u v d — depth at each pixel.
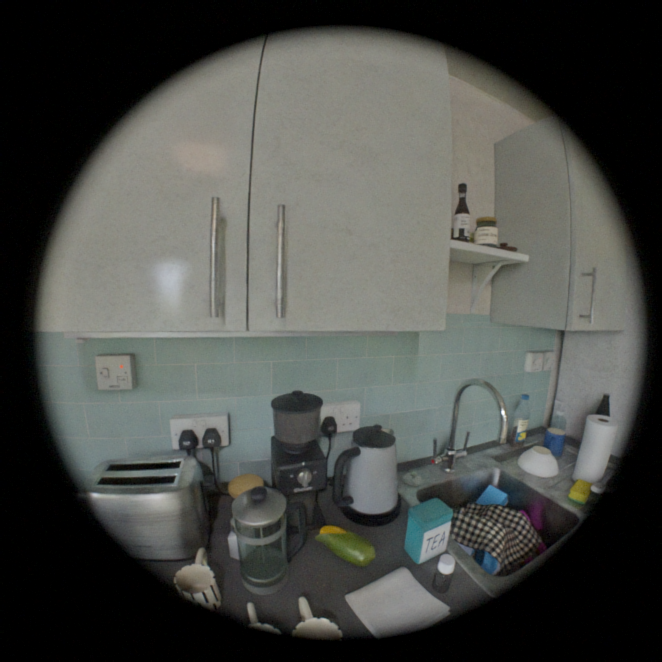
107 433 0.625
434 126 0.501
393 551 0.574
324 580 0.495
